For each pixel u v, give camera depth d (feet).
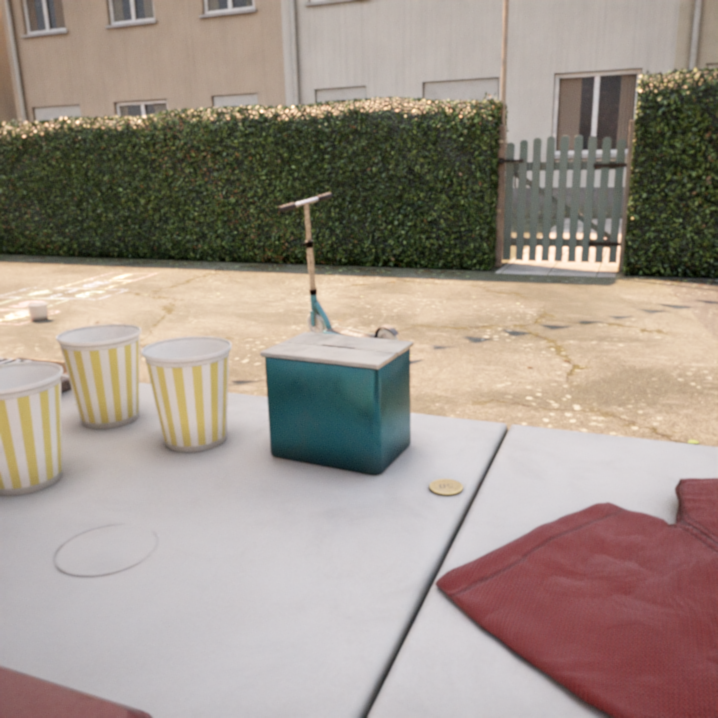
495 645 1.125
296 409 1.787
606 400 9.395
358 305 16.007
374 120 20.391
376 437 1.710
